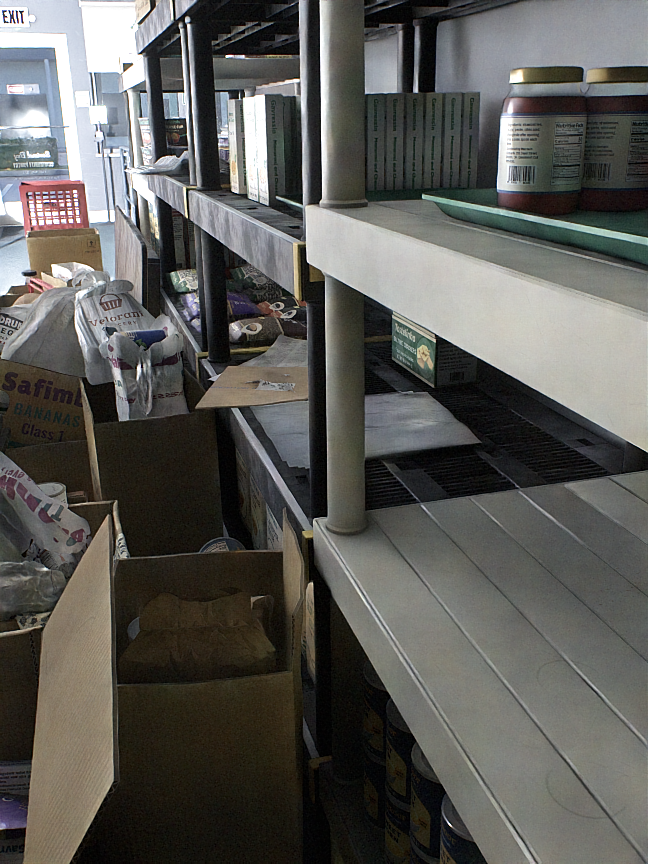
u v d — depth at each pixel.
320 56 0.878
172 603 0.924
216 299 1.894
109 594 0.740
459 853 0.823
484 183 1.803
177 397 1.790
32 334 2.010
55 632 0.860
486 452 1.405
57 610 0.896
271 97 1.412
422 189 1.489
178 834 1.006
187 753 0.965
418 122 1.495
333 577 1.014
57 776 0.643
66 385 2.020
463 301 0.584
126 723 0.949
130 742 0.957
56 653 0.817
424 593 0.912
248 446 1.481
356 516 1.039
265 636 0.966
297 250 0.985
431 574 0.950
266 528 1.746
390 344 2.077
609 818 0.621
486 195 0.835
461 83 1.852
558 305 0.468
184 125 3.251
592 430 1.517
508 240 0.651
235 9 1.766
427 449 1.399
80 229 4.355
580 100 0.743
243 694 0.947
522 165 0.758
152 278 2.739
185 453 1.700
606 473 1.320
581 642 0.822
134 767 0.970
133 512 1.707
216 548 1.652
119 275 3.778
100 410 1.965
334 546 1.017
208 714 0.949
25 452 2.028
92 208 10.196
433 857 0.919
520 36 1.599
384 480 1.306
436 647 0.819
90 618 0.760
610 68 0.756
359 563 0.976
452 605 0.889
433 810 0.897
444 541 1.023
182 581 1.227
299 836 1.036
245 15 1.775
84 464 2.077
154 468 1.687
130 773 0.973
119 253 3.735
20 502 1.358
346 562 0.979
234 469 2.050
